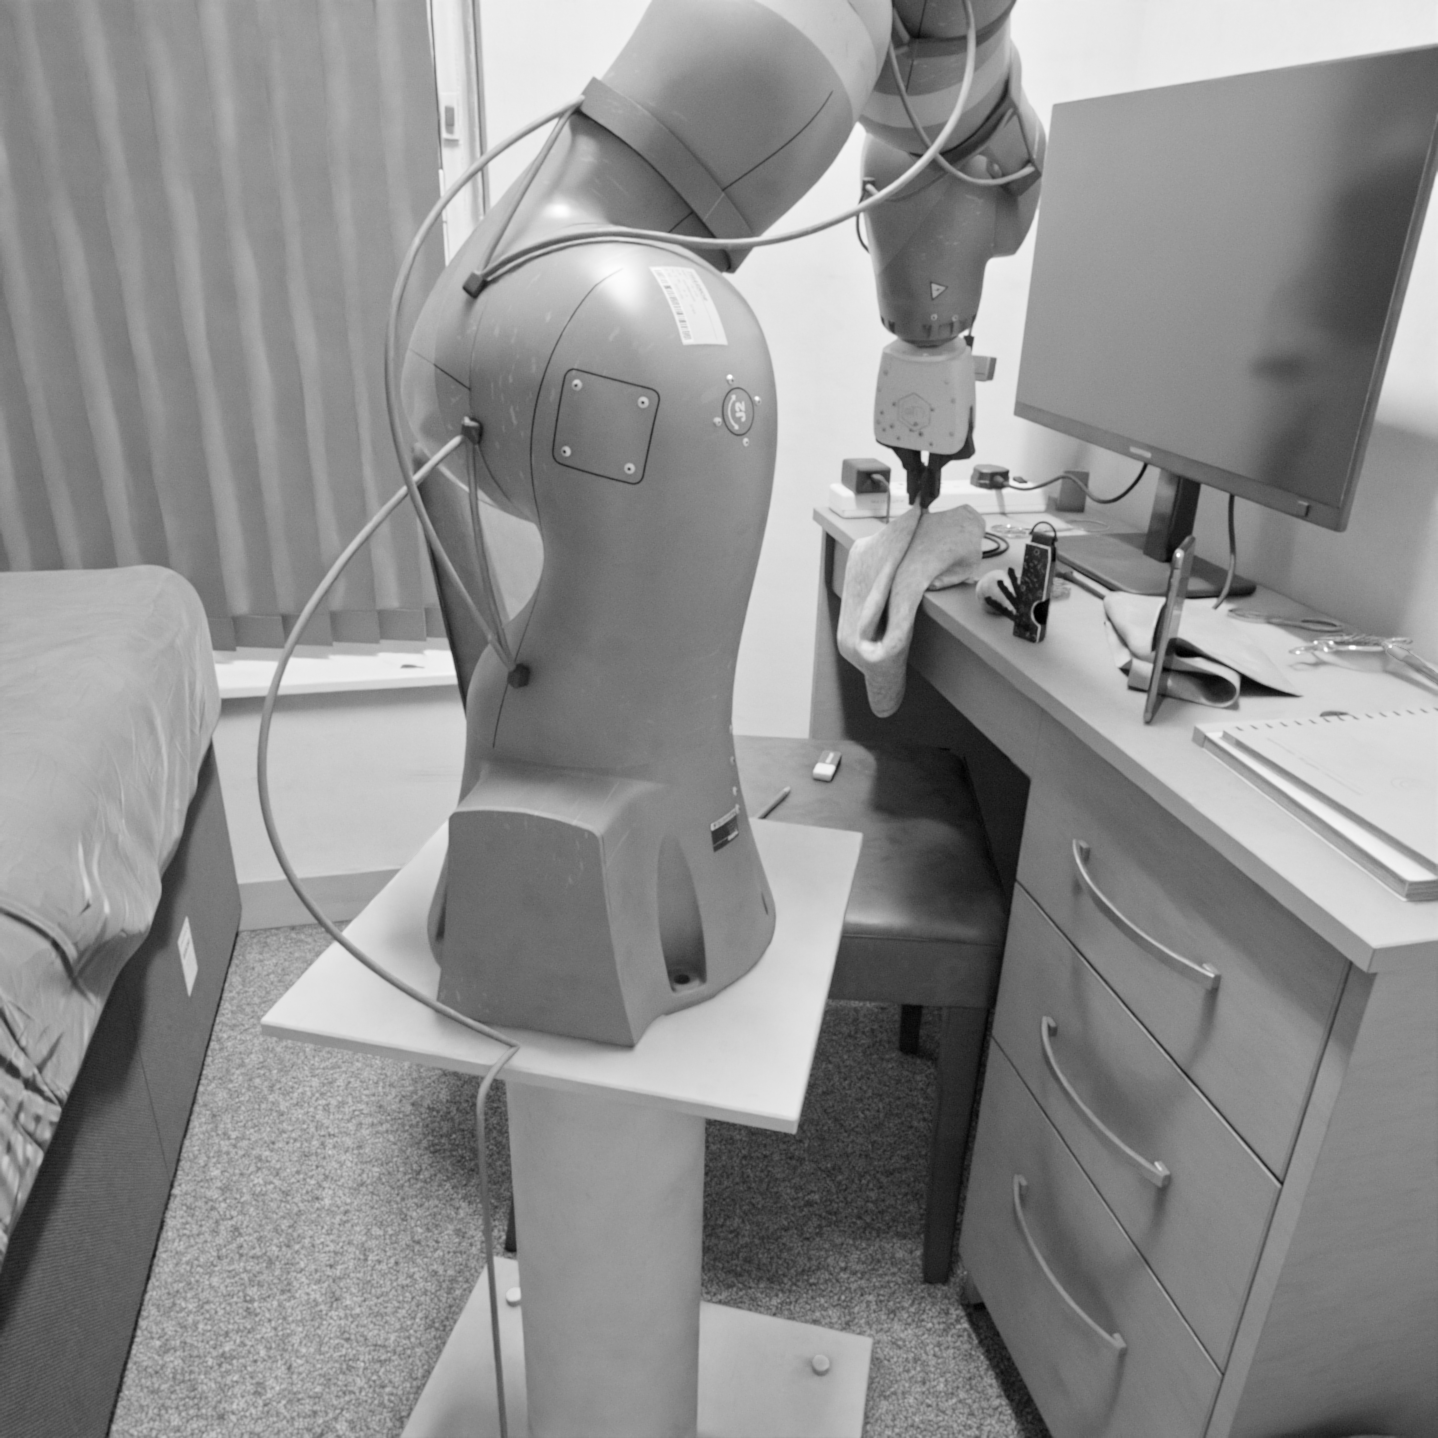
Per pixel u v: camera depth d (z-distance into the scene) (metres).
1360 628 1.136
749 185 0.653
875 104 0.870
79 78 1.436
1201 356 1.116
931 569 1.184
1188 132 1.110
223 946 1.714
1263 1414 0.798
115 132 1.477
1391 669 1.014
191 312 1.584
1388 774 0.765
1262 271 1.025
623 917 0.660
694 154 0.631
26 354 1.559
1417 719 0.855
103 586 1.479
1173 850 0.813
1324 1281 0.748
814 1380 1.178
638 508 0.582
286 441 1.673
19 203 1.481
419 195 1.583
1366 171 0.904
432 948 0.751
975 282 1.076
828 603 1.558
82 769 1.075
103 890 1.024
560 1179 0.815
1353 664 1.023
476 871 0.644
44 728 1.091
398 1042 0.675
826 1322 1.256
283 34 1.475
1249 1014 0.744
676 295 0.571
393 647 1.882
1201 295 1.109
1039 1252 1.003
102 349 1.572
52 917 0.915
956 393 1.134
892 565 1.222
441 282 0.643
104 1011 1.156
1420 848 0.674
